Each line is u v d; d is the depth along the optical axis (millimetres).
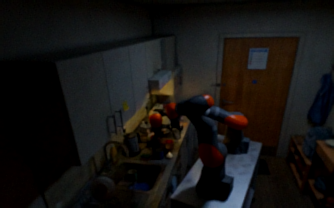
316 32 2685
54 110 1051
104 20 1894
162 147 2281
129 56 1654
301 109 3115
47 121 1090
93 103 1234
